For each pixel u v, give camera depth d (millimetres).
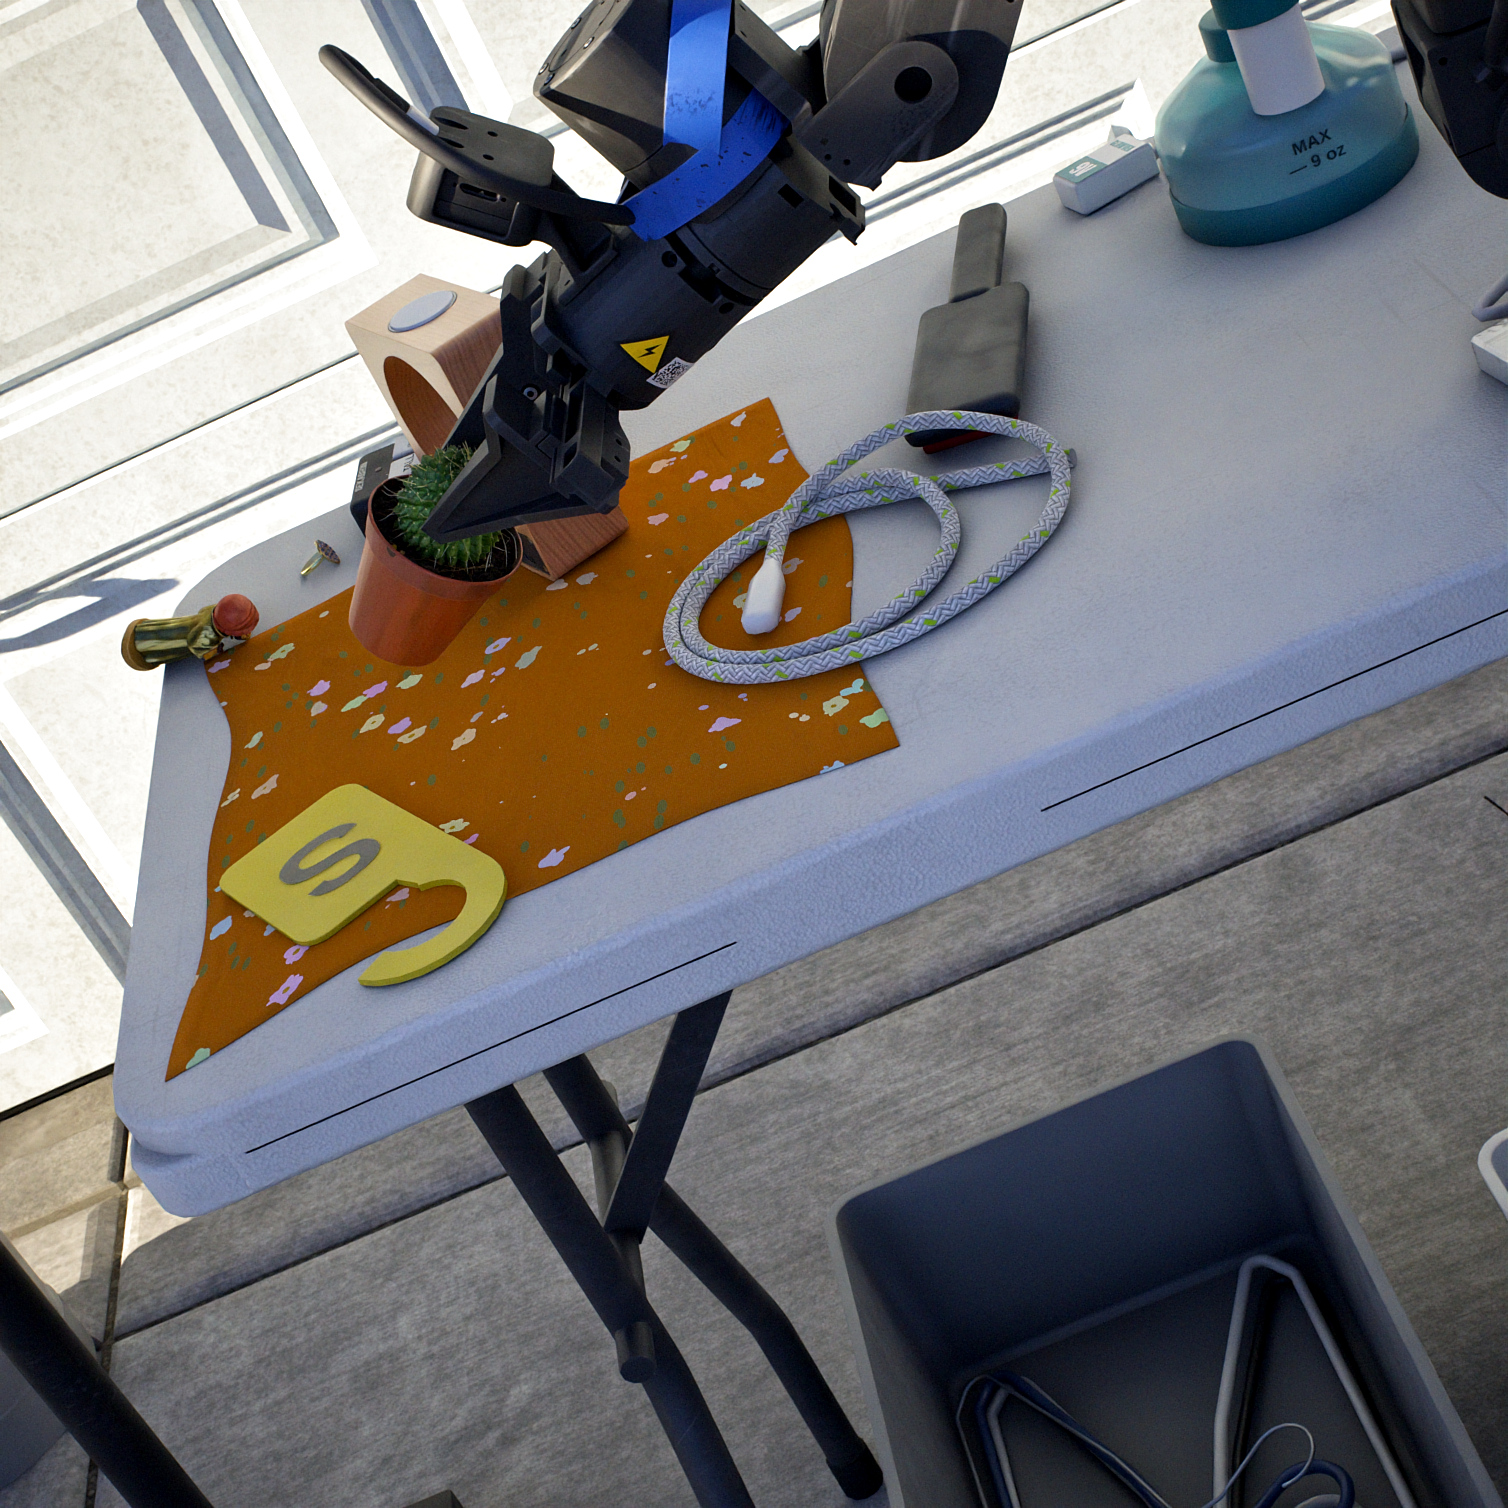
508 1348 1961
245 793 1174
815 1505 1715
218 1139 987
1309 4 2126
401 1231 2127
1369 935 1938
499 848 1046
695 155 918
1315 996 1909
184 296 2129
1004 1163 1677
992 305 1218
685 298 954
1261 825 2095
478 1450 1886
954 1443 1677
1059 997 2025
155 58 2028
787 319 1354
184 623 1300
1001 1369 1739
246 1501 1943
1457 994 1851
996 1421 1695
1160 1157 1687
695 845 991
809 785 992
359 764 1153
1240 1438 1595
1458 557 938
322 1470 1937
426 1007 977
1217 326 1154
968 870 967
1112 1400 1679
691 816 1007
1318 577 964
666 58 905
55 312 2118
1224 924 2015
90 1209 2338
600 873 1002
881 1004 2121
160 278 2116
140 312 2131
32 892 2383
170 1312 2185
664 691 1094
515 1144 1209
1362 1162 1761
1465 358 1046
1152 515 1048
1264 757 959
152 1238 2261
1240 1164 1696
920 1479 1529
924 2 890
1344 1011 1884
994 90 907
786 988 2177
